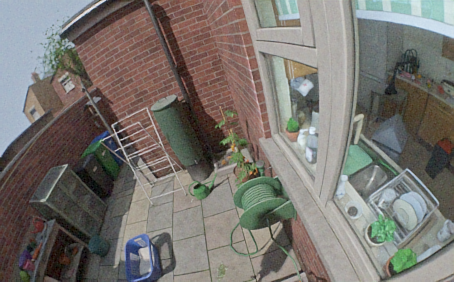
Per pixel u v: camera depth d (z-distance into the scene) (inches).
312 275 38.41
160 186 110.63
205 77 84.21
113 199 113.97
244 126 88.66
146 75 77.23
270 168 57.49
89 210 89.48
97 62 66.51
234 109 97.76
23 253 38.87
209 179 102.99
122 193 116.45
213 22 57.28
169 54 70.36
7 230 36.04
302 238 40.83
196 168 97.47
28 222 52.03
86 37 57.50
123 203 107.55
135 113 87.29
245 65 40.22
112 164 132.84
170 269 65.06
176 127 79.97
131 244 70.95
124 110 84.78
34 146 71.37
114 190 122.32
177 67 78.45
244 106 65.77
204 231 77.16
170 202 97.27
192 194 92.22
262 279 53.37
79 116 125.49
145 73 76.53
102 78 71.87
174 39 70.20
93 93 153.26
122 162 150.35
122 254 75.47
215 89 88.95
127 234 85.79
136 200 106.44
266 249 62.41
